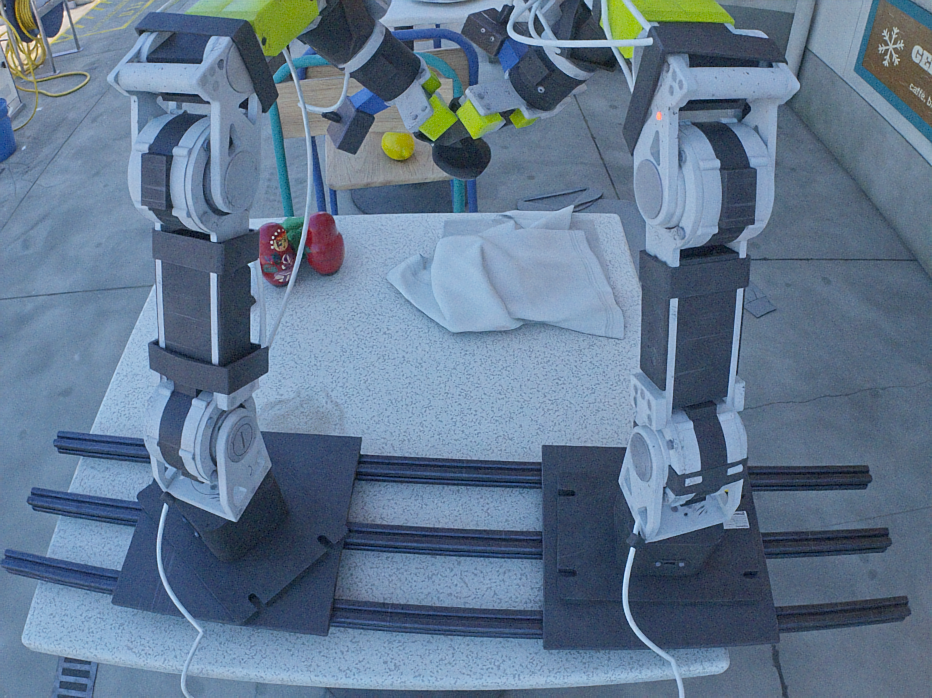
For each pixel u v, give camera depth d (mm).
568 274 857
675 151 367
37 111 3049
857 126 2393
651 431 474
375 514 629
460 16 1595
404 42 1918
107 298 1964
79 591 558
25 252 2156
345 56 546
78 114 2960
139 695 1146
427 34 1249
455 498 642
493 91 554
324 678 519
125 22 4015
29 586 1289
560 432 696
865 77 2252
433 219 956
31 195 2435
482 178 2391
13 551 560
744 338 1831
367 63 553
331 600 541
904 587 1283
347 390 736
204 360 466
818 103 2667
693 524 506
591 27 498
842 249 2133
